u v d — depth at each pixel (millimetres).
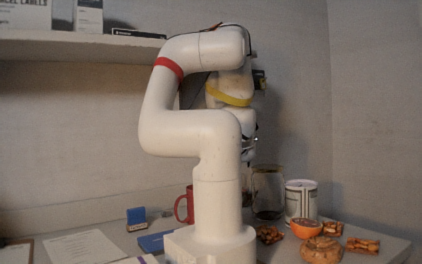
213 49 559
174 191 896
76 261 552
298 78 1246
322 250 527
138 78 858
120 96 829
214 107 757
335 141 1377
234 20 1051
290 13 1216
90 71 781
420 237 1048
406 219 1098
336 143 1373
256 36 1111
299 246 606
